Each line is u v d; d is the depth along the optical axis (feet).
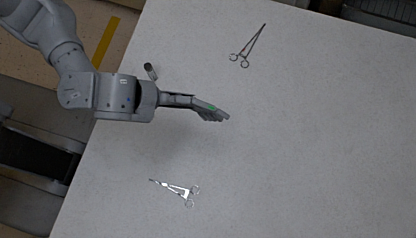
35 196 4.757
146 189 3.622
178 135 3.723
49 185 4.532
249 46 3.888
